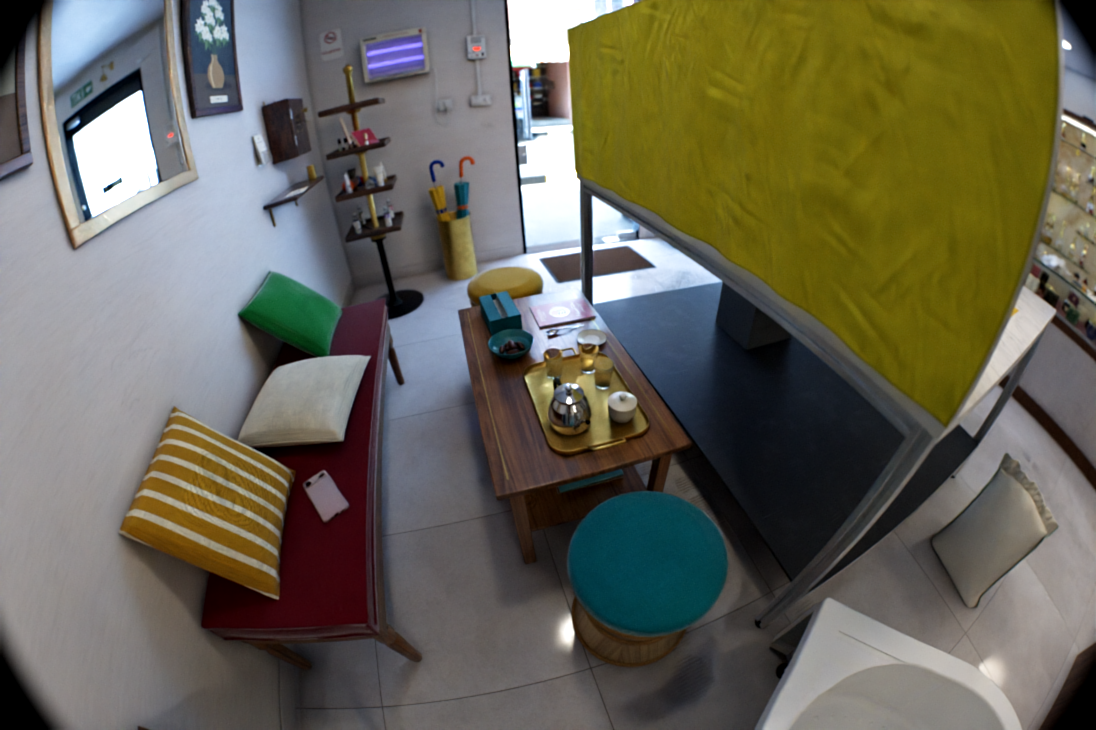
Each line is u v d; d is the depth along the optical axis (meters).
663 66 0.822
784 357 1.595
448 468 1.525
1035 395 1.306
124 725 0.208
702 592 0.695
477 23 2.069
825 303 0.596
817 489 1.062
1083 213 1.088
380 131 2.333
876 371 0.504
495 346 1.344
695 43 0.675
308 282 1.919
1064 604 0.488
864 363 0.542
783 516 1.009
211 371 0.941
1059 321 1.076
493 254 3.101
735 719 0.737
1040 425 1.260
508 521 1.331
